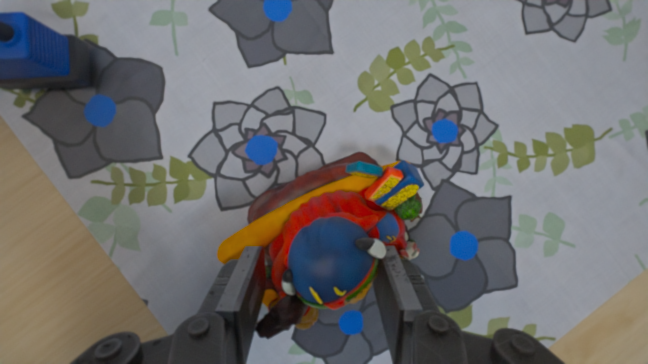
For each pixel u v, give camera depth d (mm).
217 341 70
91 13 183
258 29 186
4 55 139
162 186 183
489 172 190
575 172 192
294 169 186
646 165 194
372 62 189
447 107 190
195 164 184
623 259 193
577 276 191
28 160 181
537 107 192
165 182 183
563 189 192
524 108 192
